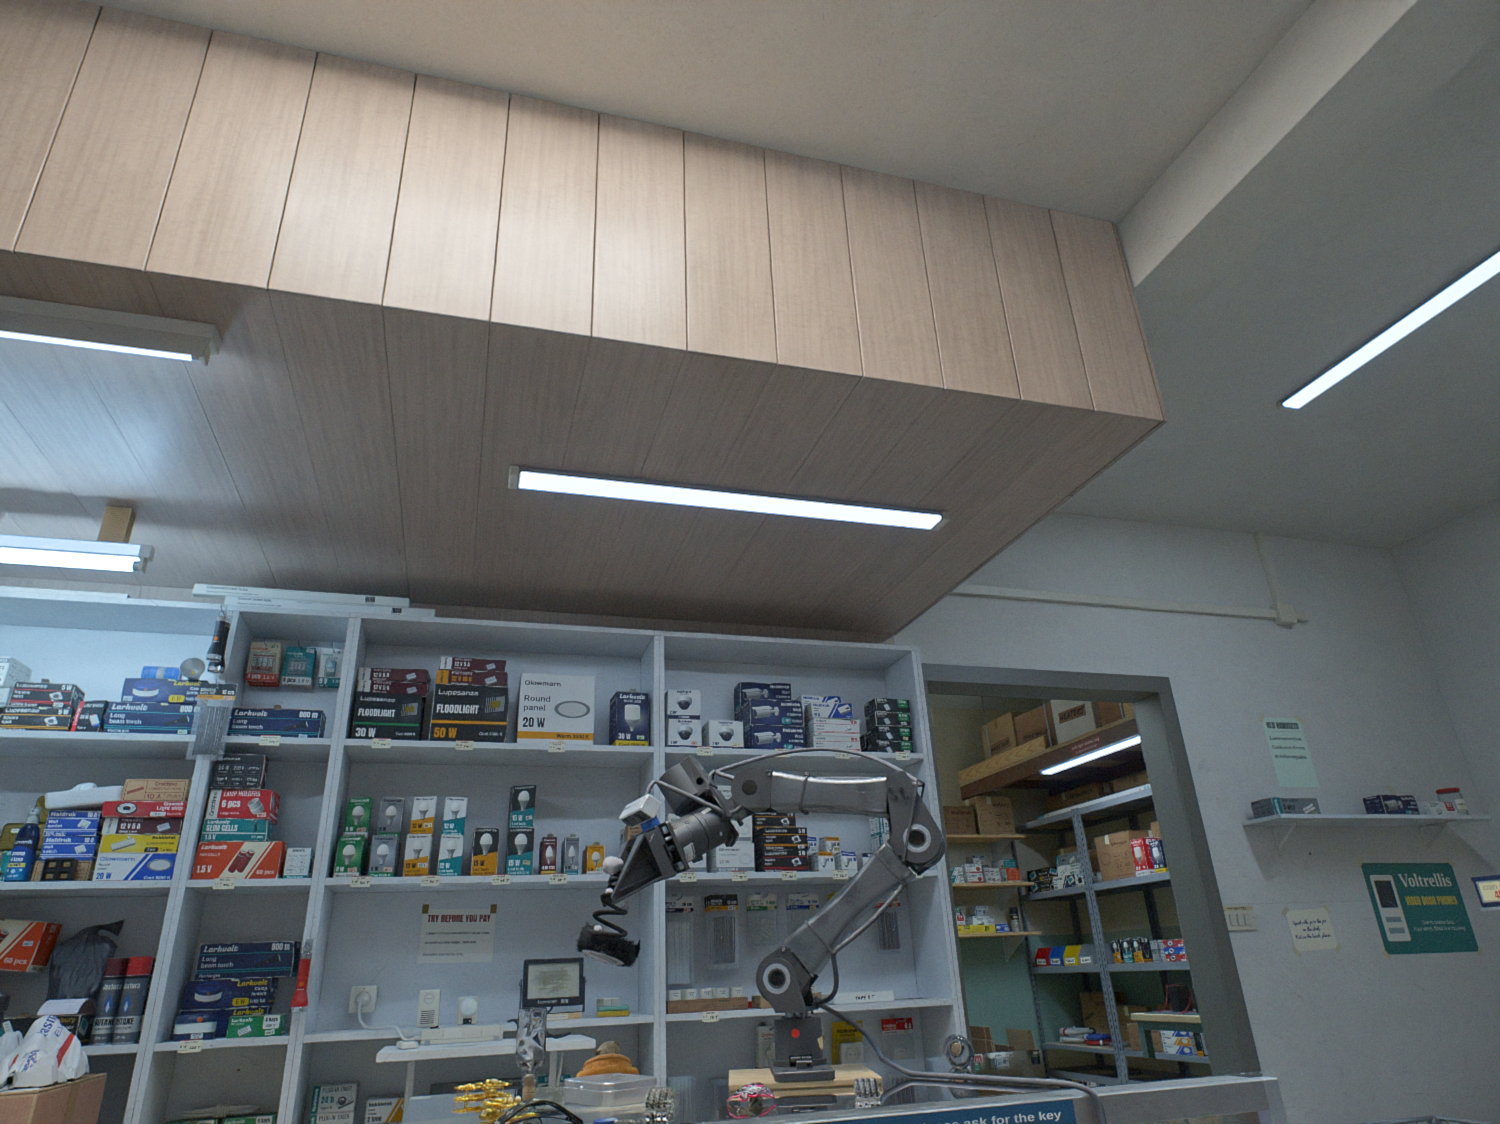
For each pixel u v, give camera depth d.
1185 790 3.689
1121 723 5.259
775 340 1.995
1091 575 4.013
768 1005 2.715
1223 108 2.166
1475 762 4.163
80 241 1.627
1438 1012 3.625
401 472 2.326
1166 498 4.027
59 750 2.567
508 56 1.982
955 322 2.173
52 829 2.406
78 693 2.564
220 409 2.045
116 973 2.323
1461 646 4.263
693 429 2.200
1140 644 3.937
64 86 1.743
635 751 2.876
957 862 6.667
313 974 2.423
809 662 3.384
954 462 2.396
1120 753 5.940
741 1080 1.164
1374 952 3.652
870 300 2.122
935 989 2.953
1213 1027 3.435
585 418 2.137
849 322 2.076
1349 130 1.982
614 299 1.913
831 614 3.379
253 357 1.884
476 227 1.886
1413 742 4.159
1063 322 2.281
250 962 2.483
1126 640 3.924
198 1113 2.353
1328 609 4.343
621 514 2.585
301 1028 2.345
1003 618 3.787
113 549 2.383
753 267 2.059
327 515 2.518
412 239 1.829
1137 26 1.979
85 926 2.496
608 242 1.969
